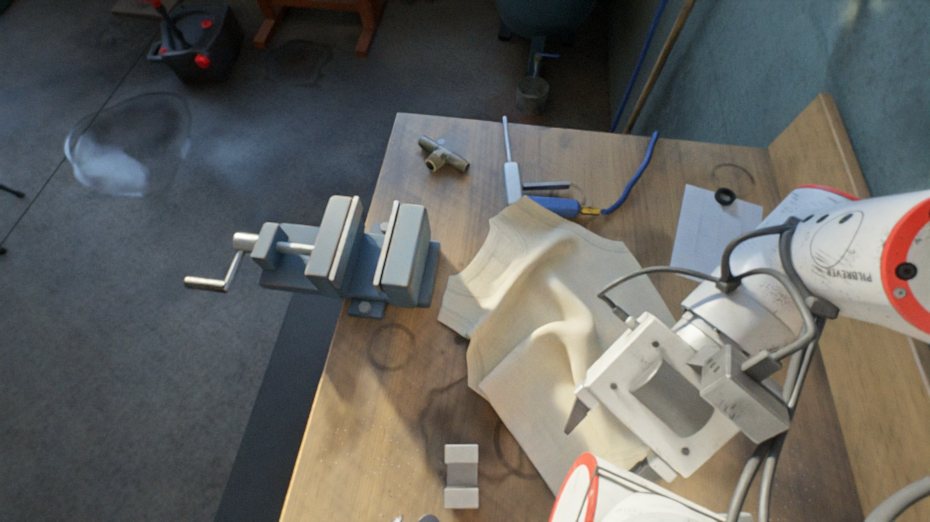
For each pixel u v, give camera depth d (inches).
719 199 25.60
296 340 56.60
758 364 9.31
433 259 22.96
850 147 21.86
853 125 22.50
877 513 6.95
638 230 24.92
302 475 18.85
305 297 59.48
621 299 22.77
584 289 22.99
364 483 18.72
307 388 53.72
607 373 13.76
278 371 54.68
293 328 57.37
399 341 21.71
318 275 19.17
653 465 13.82
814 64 25.96
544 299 22.56
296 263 22.79
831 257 9.29
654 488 12.16
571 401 20.22
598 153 27.64
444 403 20.32
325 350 56.00
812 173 23.57
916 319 7.69
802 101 26.64
